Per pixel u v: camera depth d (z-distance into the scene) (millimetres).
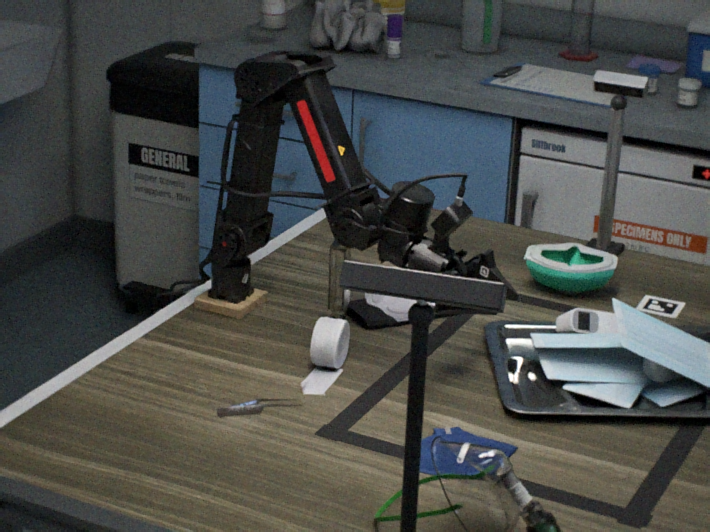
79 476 1891
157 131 4160
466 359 2239
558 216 3518
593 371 2158
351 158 2184
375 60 3734
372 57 3759
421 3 4111
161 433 1999
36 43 3942
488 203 3586
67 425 2009
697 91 3459
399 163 3655
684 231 3396
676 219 3395
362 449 1981
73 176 4850
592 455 1990
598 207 3468
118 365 2177
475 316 2382
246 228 2287
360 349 2257
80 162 4820
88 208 4866
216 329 2301
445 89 3520
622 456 1991
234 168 2268
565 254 2527
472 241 2677
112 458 1935
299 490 1881
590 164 3443
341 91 3660
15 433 1984
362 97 3641
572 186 3479
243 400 2094
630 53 3895
